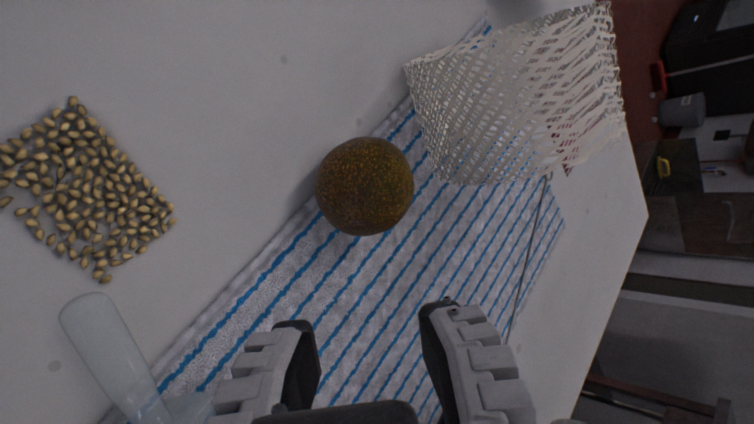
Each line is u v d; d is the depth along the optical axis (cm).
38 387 25.0
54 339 25.4
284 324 15.1
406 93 43.9
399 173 31.5
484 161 52.5
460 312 14.3
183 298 30.1
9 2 23.6
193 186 30.3
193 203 30.4
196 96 30.3
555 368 67.6
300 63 35.7
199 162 30.6
